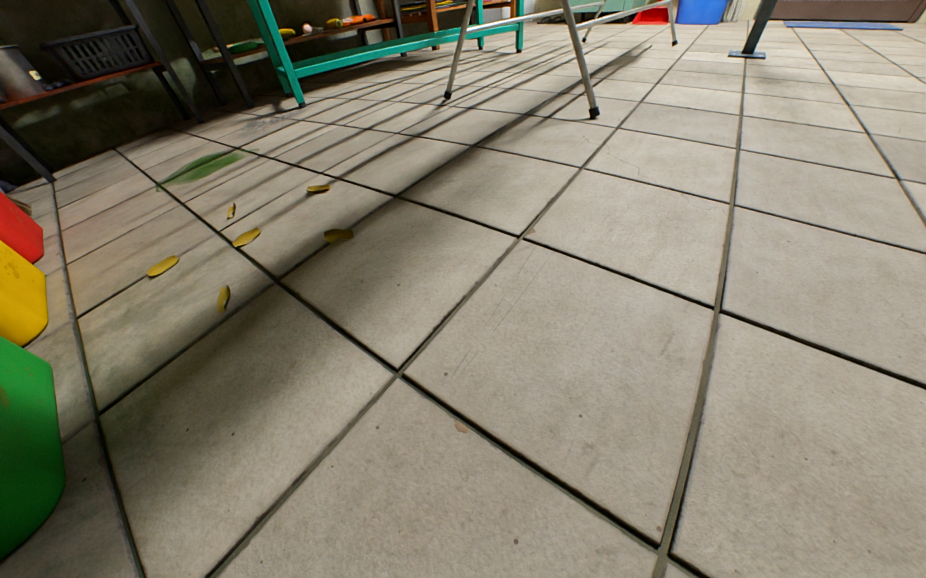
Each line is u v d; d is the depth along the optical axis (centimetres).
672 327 29.7
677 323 29.9
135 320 39.2
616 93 87.4
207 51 140.3
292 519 21.5
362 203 53.8
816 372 24.4
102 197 77.6
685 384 25.5
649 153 57.1
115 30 96.7
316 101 122.4
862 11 173.2
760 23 106.7
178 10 122.8
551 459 22.8
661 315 30.8
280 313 37.0
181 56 133.3
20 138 100.4
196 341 35.6
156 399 29.9
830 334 26.7
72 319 41.2
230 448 25.7
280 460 24.7
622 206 45.2
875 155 49.7
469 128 75.3
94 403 30.8
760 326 28.8
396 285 38.3
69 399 30.9
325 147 78.0
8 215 54.6
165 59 110.2
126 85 122.4
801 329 27.5
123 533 21.5
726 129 62.8
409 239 44.6
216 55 143.9
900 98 69.8
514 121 77.4
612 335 29.9
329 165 68.6
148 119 133.0
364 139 78.4
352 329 34.1
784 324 28.1
